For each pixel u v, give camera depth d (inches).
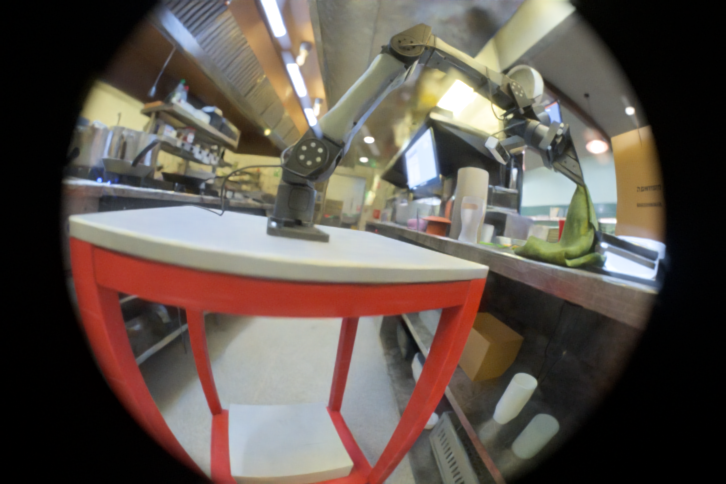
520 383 11.19
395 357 39.62
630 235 7.00
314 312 6.03
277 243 7.22
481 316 23.90
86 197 8.75
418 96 61.76
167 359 24.85
